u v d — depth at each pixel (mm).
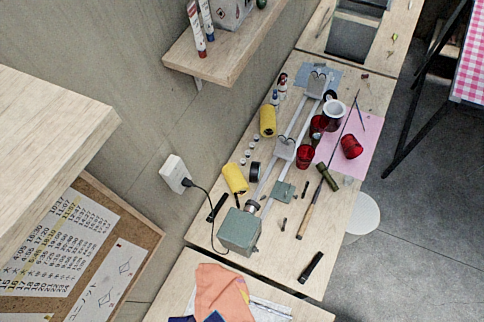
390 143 2148
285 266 977
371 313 1656
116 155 539
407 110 2279
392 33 1466
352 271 1757
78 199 476
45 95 216
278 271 970
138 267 771
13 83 221
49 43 350
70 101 213
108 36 424
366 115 1245
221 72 529
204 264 1031
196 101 741
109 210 563
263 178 1096
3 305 421
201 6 495
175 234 955
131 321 896
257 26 582
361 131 1209
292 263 981
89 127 203
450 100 1273
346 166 1139
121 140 536
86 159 208
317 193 1067
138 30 472
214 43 562
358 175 1121
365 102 1277
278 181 1084
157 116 611
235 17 553
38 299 481
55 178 190
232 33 574
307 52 1423
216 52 551
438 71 2455
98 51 418
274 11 590
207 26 531
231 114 1006
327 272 967
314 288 946
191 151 826
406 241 1833
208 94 788
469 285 1718
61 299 534
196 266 1038
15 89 219
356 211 1563
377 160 2087
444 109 1334
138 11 457
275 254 994
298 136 1202
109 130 218
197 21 483
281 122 1233
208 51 553
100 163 509
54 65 366
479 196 1962
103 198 534
